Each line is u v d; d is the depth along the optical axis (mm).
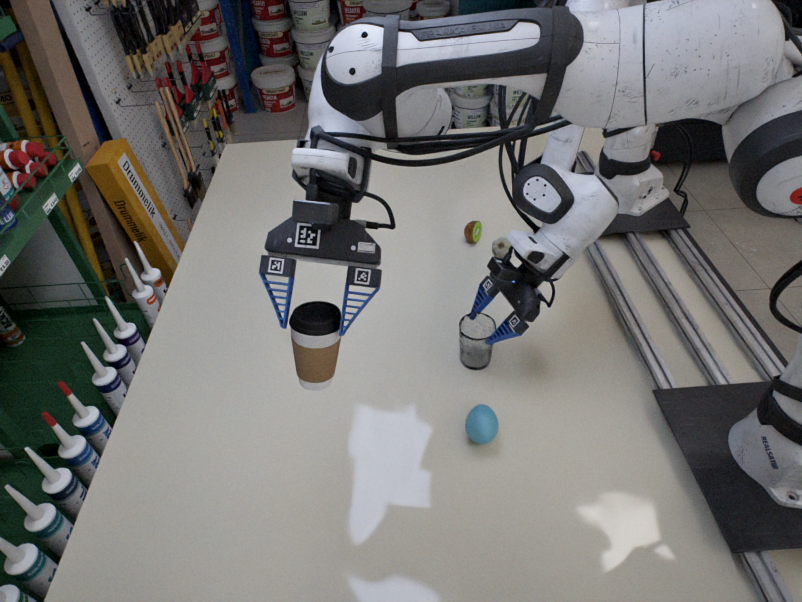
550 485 906
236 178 1702
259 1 3689
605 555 820
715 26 455
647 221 1384
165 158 2198
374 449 970
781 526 805
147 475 950
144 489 930
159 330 1215
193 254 1419
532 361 1105
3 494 1203
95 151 1683
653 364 1048
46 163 1249
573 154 1029
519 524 860
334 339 660
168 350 1169
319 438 991
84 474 1067
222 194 1635
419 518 873
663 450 945
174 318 1242
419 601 783
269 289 657
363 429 1002
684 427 936
